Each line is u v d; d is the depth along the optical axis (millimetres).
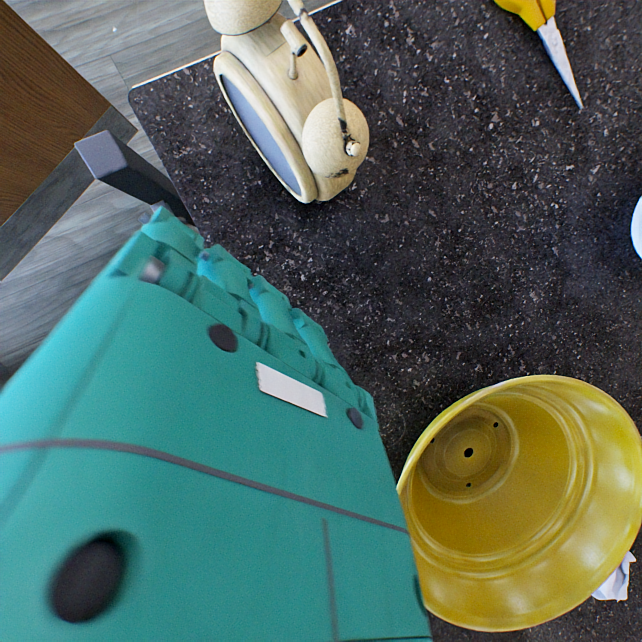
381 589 52
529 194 451
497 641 579
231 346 58
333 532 51
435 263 446
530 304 479
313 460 57
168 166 376
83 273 1199
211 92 370
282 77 236
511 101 425
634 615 618
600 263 486
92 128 881
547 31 409
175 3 1111
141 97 361
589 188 463
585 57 431
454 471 494
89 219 1173
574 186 459
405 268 440
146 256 60
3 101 673
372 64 392
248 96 246
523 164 442
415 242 437
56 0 1066
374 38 387
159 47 1122
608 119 450
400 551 62
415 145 415
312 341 120
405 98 404
